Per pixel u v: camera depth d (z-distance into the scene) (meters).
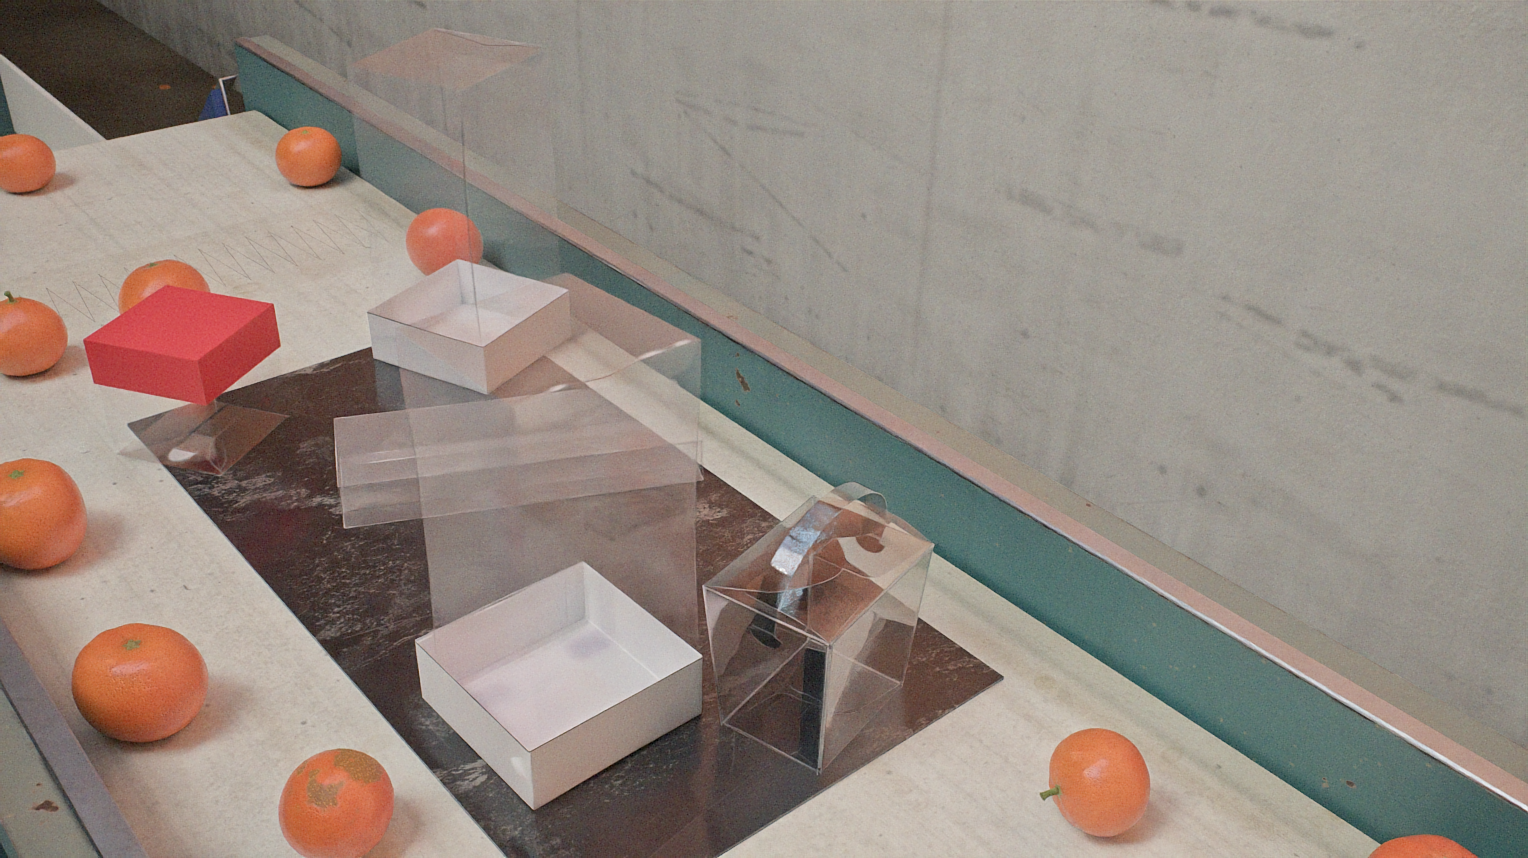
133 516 0.871
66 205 1.260
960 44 2.088
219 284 1.138
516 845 0.658
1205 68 1.791
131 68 4.536
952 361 2.320
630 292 1.039
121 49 4.695
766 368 0.939
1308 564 1.914
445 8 3.223
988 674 0.767
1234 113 1.780
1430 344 1.681
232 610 0.798
